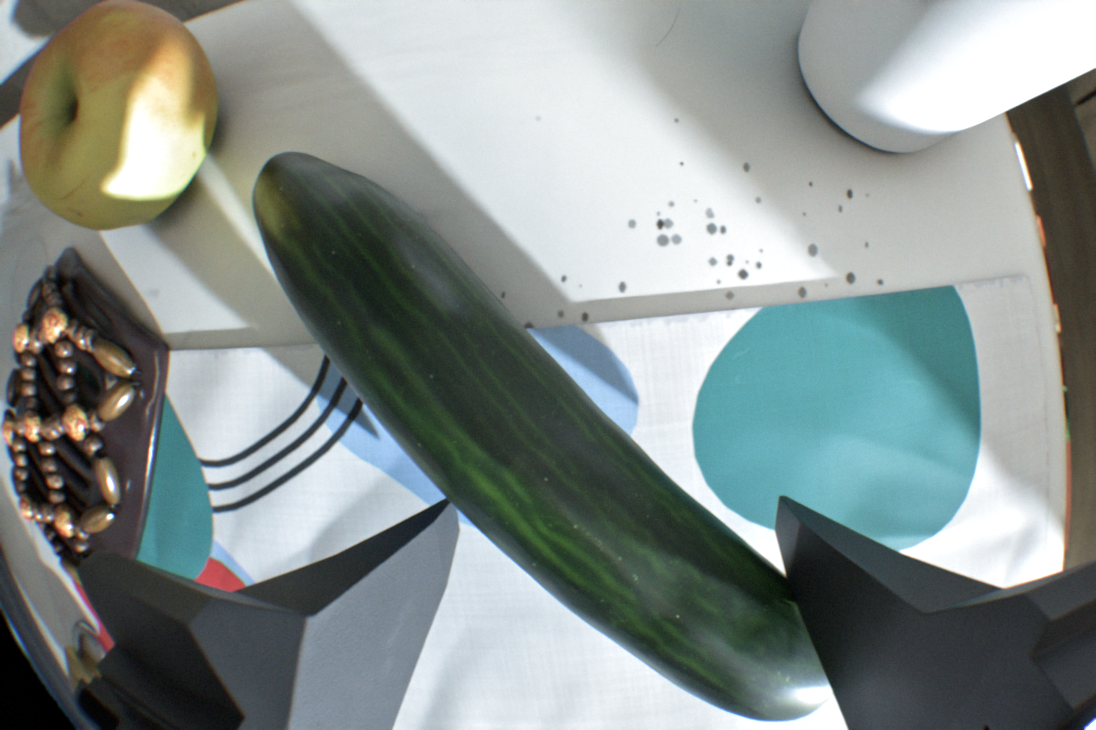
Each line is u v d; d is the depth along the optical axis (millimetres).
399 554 82
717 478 128
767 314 137
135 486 106
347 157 139
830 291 141
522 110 145
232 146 137
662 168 144
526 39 150
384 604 75
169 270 127
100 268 124
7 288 115
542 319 134
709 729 113
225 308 127
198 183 133
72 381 97
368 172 138
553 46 150
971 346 140
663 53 152
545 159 142
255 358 124
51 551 95
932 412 135
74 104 78
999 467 133
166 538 109
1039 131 235
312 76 143
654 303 137
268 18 146
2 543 85
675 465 128
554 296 136
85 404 113
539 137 144
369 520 118
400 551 83
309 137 139
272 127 139
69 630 86
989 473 132
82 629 85
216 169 135
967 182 153
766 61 154
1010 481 132
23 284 117
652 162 145
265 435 120
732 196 144
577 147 144
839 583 82
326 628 58
